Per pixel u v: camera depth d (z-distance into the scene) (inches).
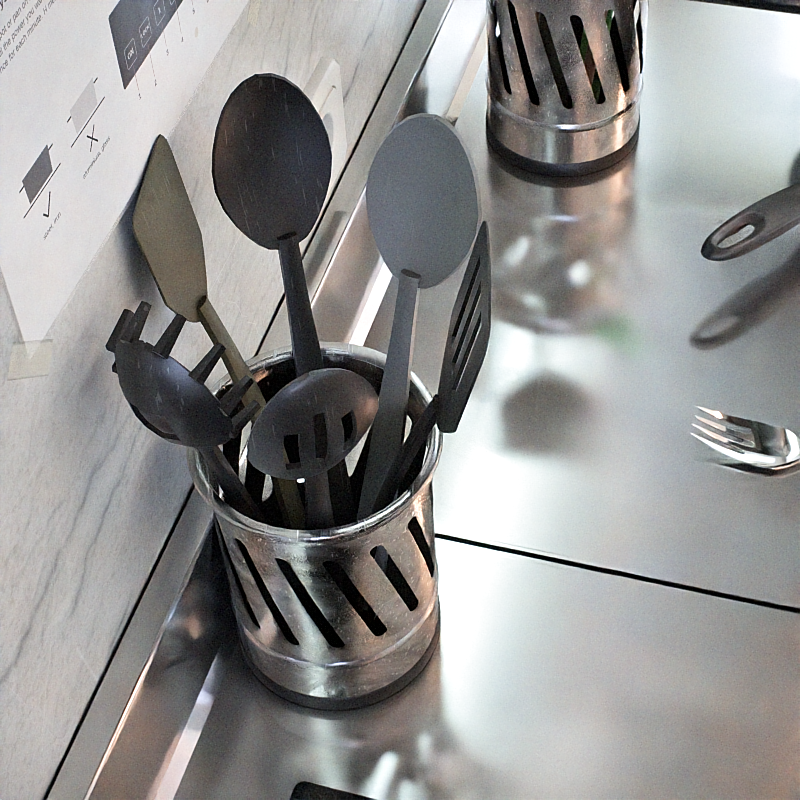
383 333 43.59
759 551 38.10
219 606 36.05
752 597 37.22
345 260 41.05
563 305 44.01
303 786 34.24
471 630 36.97
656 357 42.53
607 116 46.32
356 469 36.56
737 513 38.90
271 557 31.45
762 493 39.28
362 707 35.71
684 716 35.18
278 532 30.35
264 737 35.31
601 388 41.87
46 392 27.14
